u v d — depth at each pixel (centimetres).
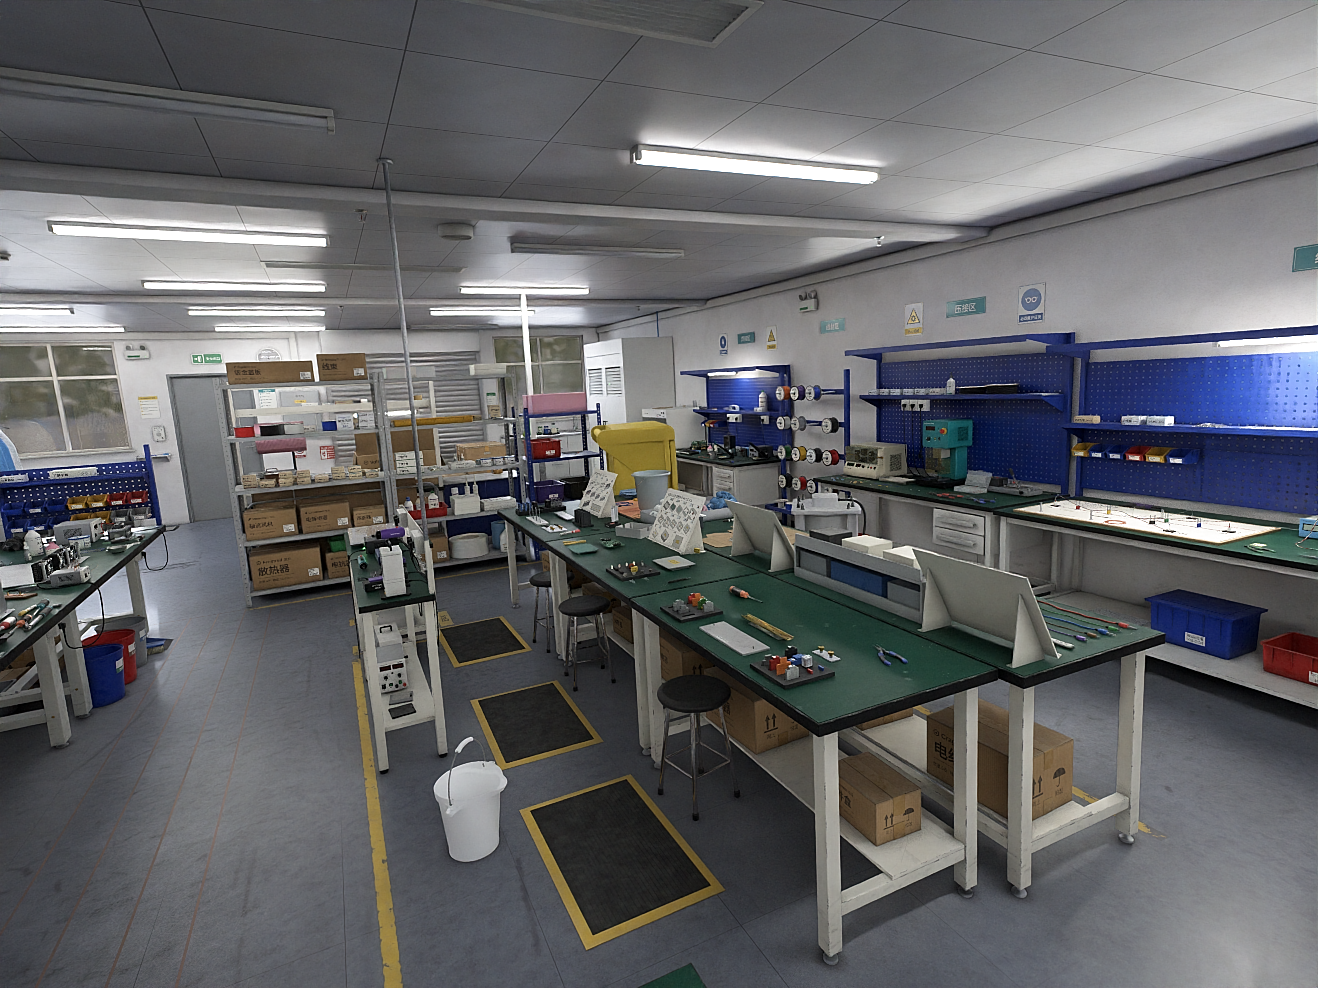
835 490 648.8
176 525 993.5
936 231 487.4
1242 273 380.6
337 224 400.2
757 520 346.3
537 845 265.2
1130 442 435.8
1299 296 360.9
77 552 430.7
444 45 198.6
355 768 327.0
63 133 254.1
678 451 854.4
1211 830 258.6
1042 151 331.6
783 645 244.1
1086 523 391.1
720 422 860.5
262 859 267.8
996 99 262.2
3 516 497.1
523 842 267.7
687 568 347.8
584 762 320.6
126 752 356.2
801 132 284.3
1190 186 394.3
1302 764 297.1
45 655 356.2
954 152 323.9
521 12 182.0
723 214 414.6
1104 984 198.1
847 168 333.2
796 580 318.8
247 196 316.3
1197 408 401.6
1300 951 207.6
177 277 552.1
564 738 341.2
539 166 310.3
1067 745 242.0
